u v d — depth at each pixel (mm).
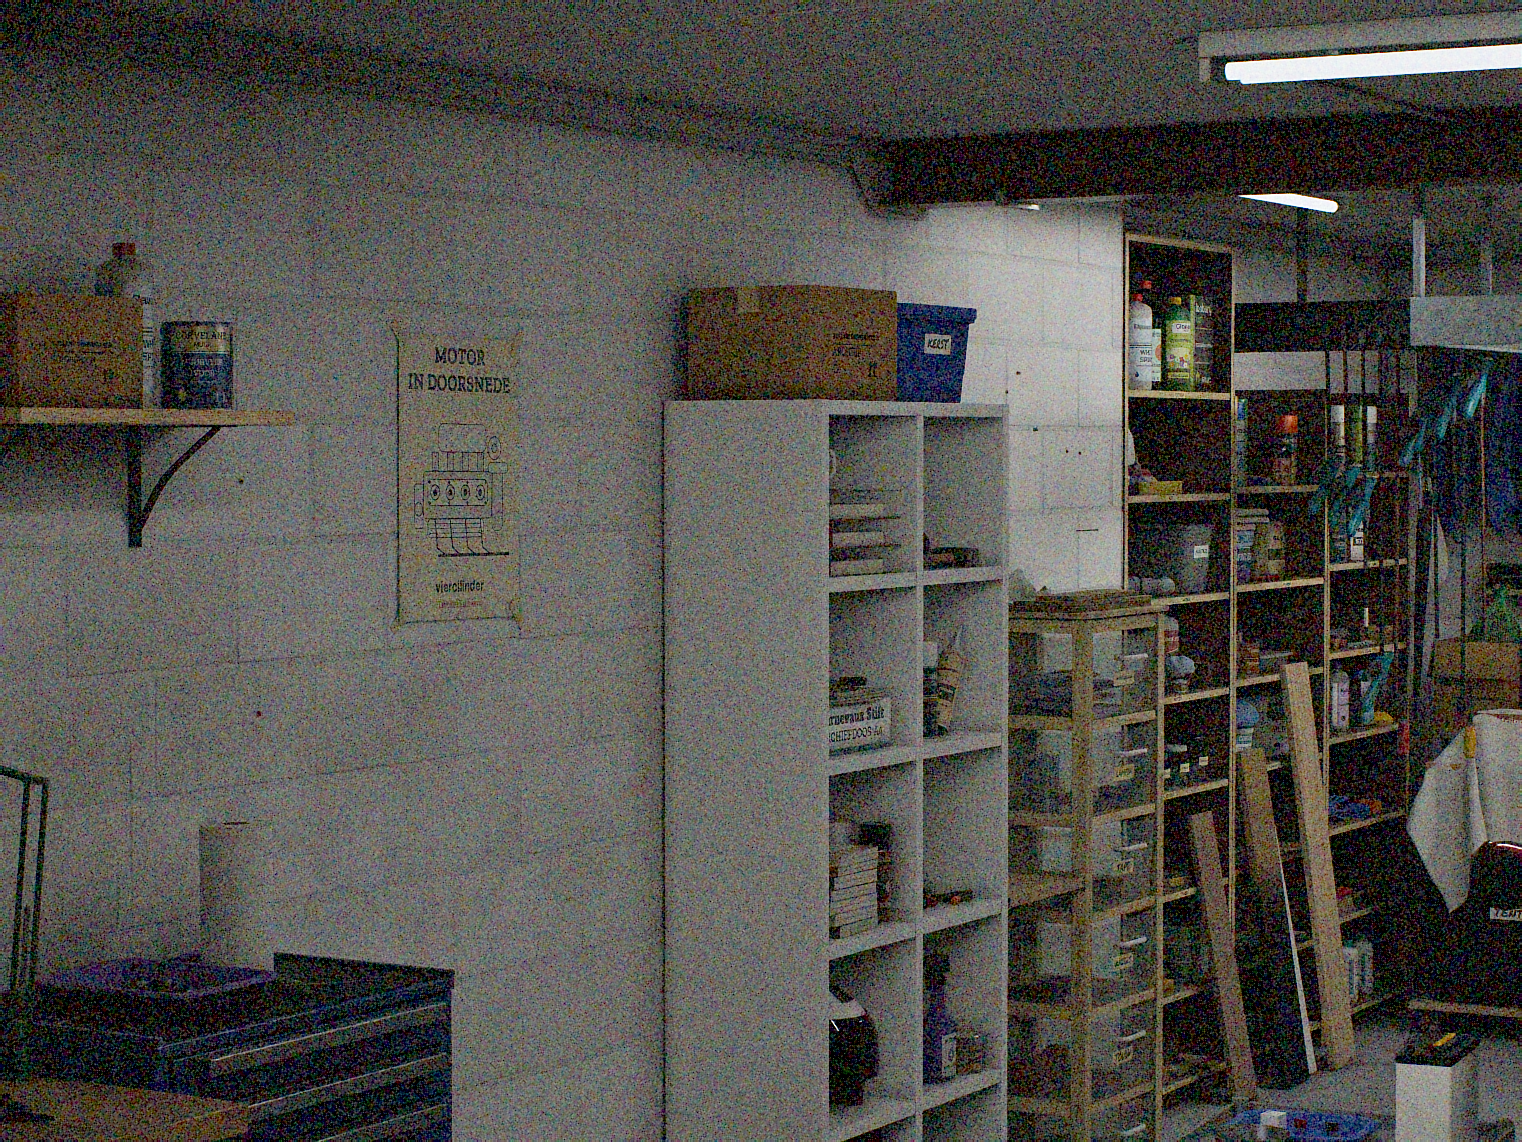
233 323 5242
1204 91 6092
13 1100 4154
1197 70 5753
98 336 4642
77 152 4920
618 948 6259
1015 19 5070
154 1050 4373
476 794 5845
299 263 5383
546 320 6007
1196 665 8783
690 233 6435
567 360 6068
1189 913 8954
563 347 6056
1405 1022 9927
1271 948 8916
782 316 6238
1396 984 10159
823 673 6191
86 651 4957
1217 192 6717
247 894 4912
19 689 4836
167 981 4715
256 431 5296
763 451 6235
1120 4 4898
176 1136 4119
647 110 6291
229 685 5250
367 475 5551
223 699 5237
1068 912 7261
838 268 6949
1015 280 7684
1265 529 9391
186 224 5137
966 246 7463
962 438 6880
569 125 6059
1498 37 4960
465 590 5797
